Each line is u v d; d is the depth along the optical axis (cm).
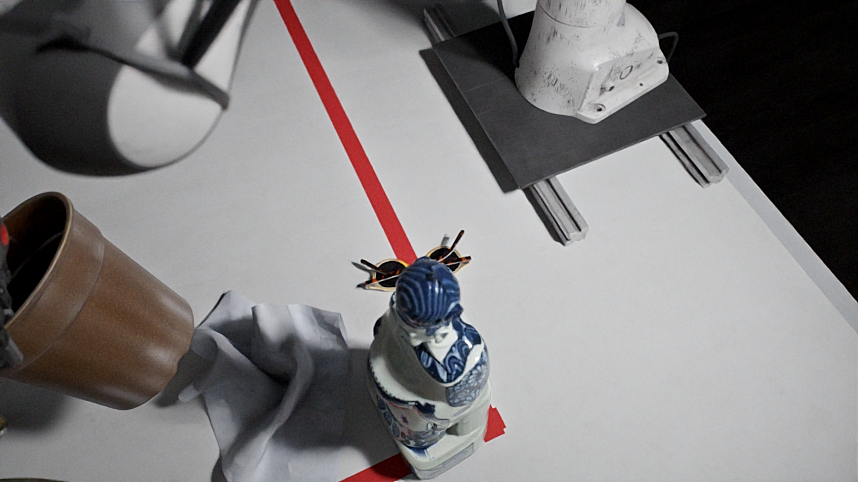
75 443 70.9
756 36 212.2
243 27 27.8
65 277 47.0
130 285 53.2
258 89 96.4
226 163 89.7
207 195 87.0
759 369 72.6
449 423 57.4
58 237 57.0
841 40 210.1
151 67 23.1
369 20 103.1
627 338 75.0
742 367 72.8
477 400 55.0
